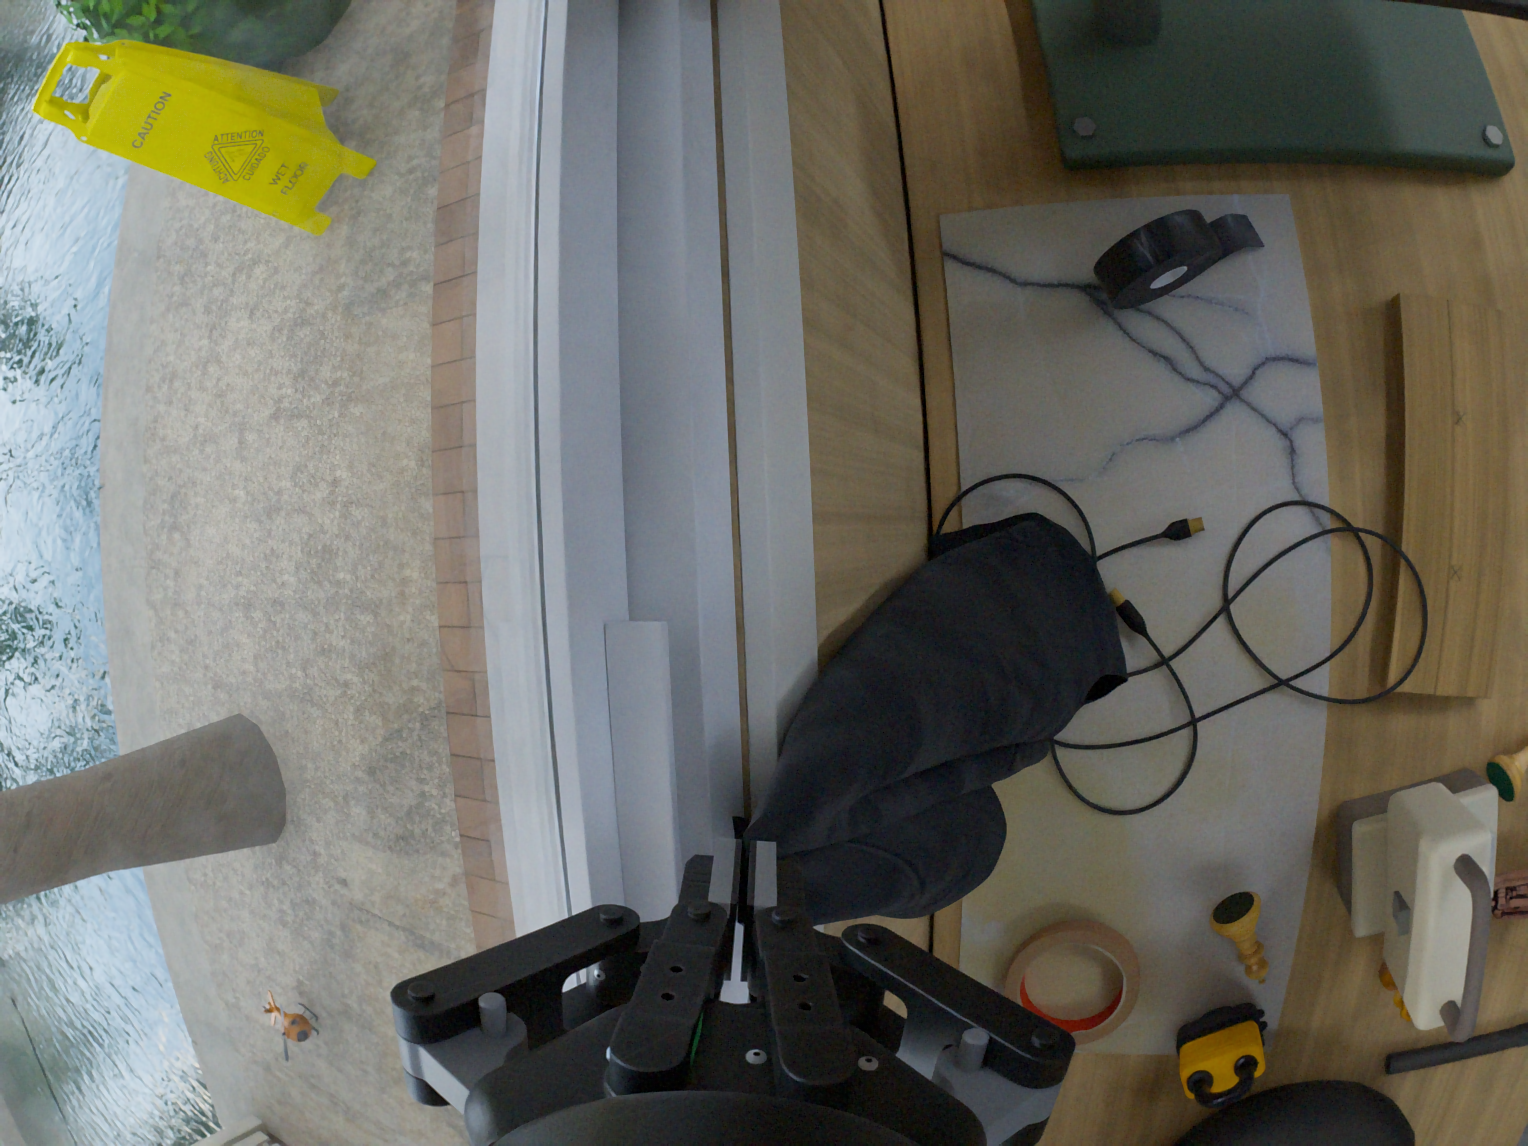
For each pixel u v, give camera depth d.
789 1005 0.137
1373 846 0.398
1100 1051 0.538
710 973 0.148
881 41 0.564
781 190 0.327
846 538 0.424
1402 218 0.417
